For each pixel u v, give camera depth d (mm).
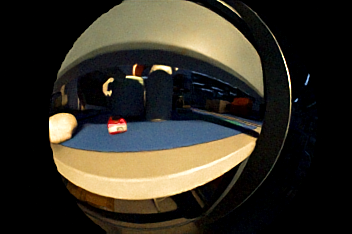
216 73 62
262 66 86
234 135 129
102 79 112
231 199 145
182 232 217
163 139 101
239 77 59
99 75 97
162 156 70
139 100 209
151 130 128
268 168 83
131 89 178
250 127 185
